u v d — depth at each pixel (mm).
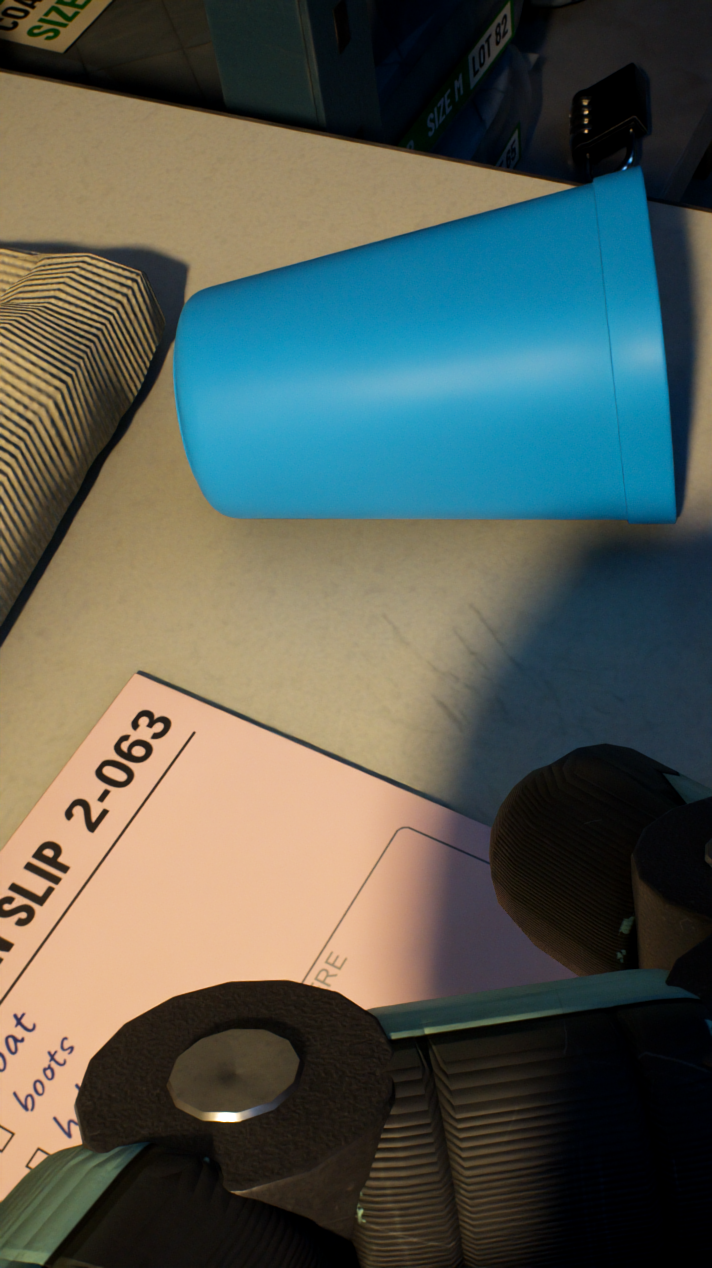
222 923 317
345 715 344
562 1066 116
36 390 360
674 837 166
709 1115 114
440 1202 112
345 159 446
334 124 552
